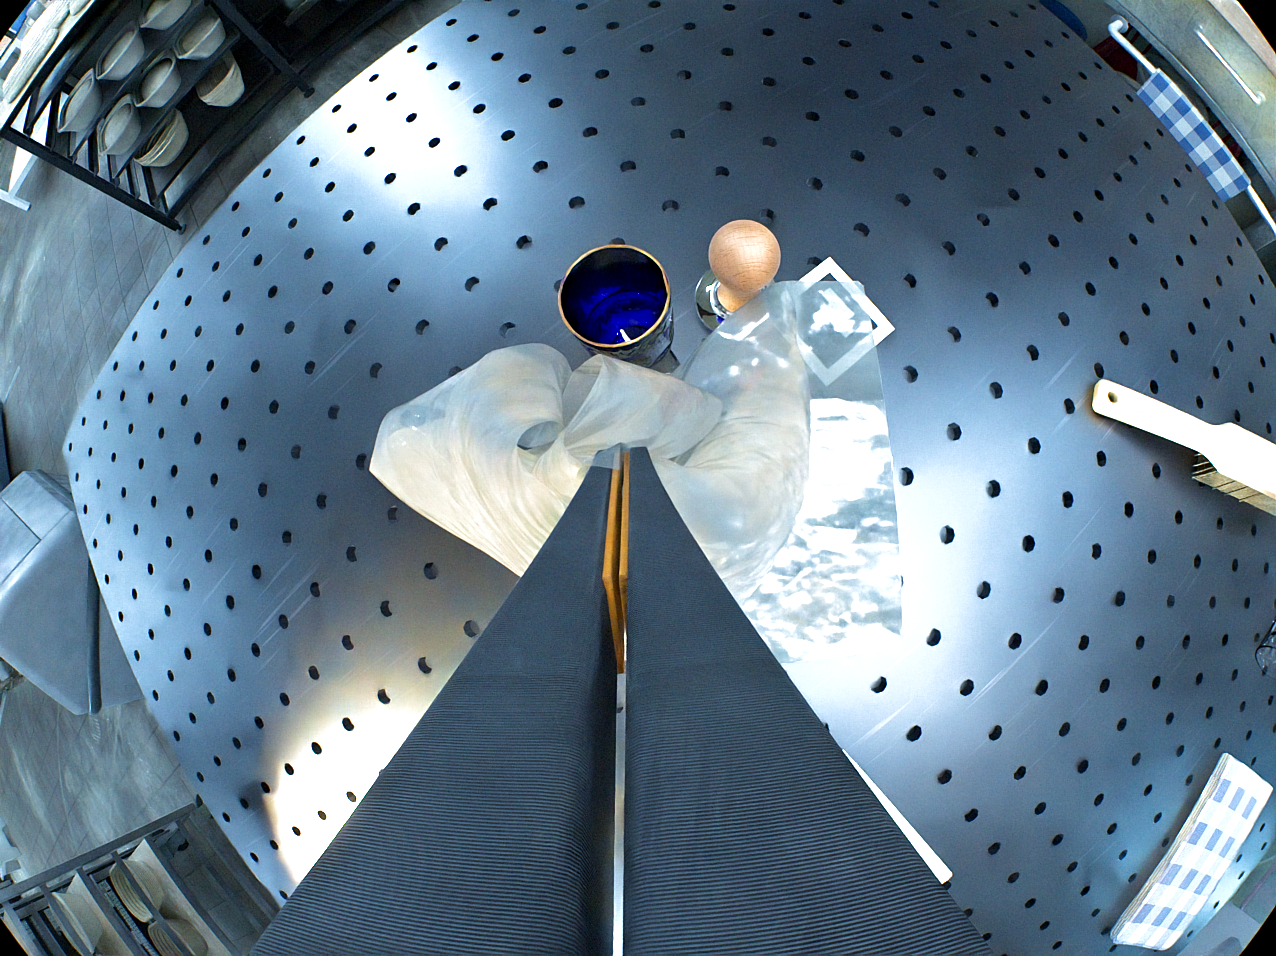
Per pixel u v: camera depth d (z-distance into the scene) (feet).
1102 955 0.911
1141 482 1.060
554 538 0.279
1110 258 1.115
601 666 0.209
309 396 1.347
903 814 1.091
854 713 1.130
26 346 5.091
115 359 1.507
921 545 1.138
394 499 1.293
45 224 5.376
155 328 1.476
